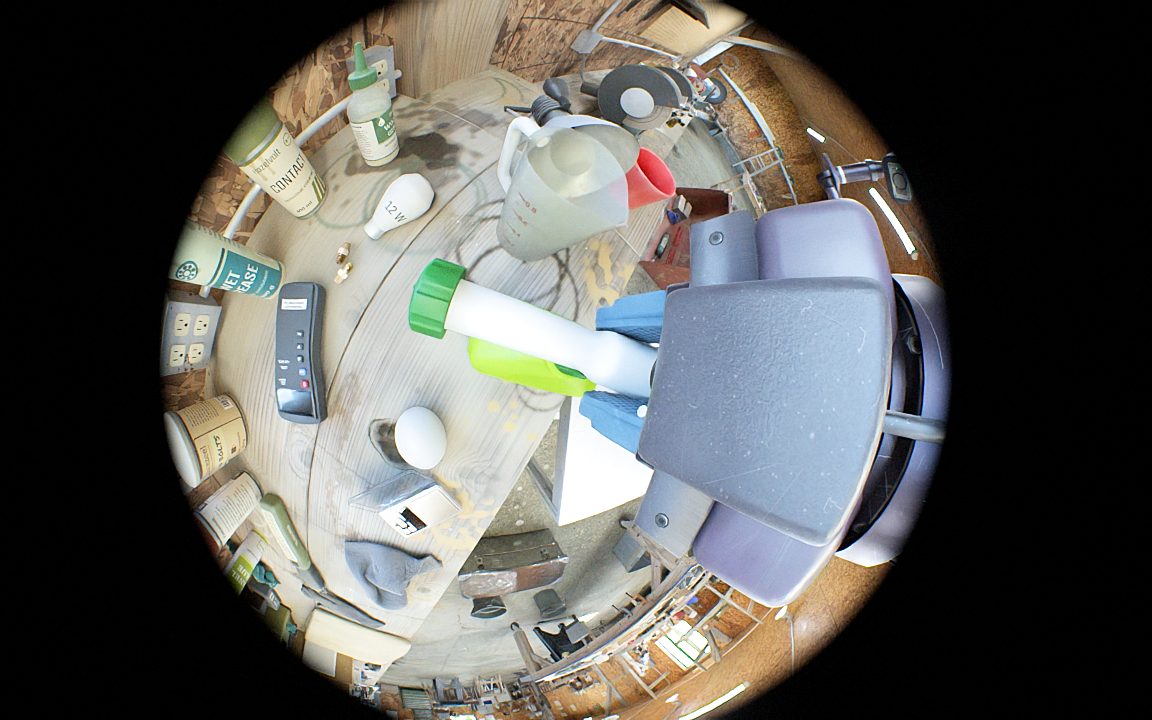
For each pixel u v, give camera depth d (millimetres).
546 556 1163
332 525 166
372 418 211
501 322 68
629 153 199
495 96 205
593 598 2039
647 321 71
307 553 122
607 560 1936
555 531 1519
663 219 1701
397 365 223
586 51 241
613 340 87
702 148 2278
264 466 109
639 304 75
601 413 85
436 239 226
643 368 90
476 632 1244
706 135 2474
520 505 1354
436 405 248
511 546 1214
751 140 2180
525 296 286
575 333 80
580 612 2004
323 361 175
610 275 343
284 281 129
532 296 290
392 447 223
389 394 220
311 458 163
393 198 153
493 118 218
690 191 1664
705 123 2542
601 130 181
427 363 240
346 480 189
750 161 2519
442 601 1082
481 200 242
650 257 1637
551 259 296
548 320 76
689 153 2029
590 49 234
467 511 273
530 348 76
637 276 1605
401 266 212
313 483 160
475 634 1238
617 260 347
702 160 2220
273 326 128
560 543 1564
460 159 216
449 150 205
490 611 1071
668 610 817
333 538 162
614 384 92
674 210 1745
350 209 162
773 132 1538
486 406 277
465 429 267
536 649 1810
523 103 230
